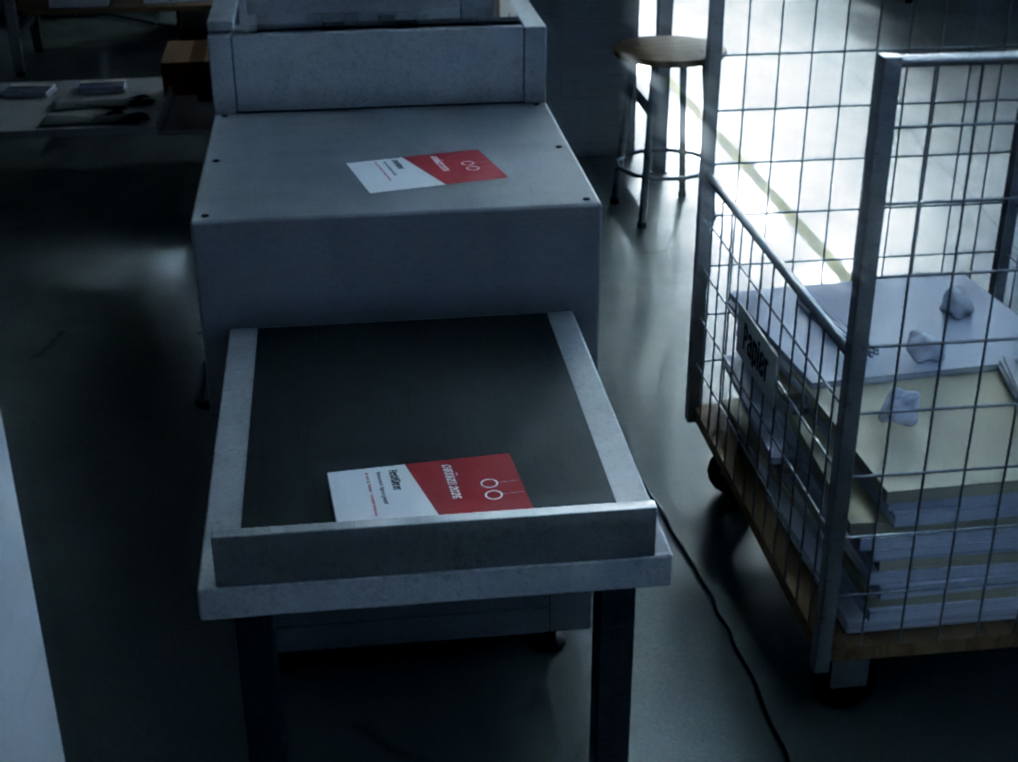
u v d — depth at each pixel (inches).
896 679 90.31
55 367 131.93
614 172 183.48
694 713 87.42
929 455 83.16
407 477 62.33
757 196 174.75
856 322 72.72
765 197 174.40
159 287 149.26
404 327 78.23
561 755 84.05
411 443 66.33
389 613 88.15
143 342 136.85
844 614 84.25
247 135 89.79
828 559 79.14
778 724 86.47
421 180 81.49
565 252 78.90
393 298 78.85
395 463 64.64
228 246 76.34
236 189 80.25
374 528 55.59
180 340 137.23
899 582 82.79
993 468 78.25
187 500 110.40
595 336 81.44
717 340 136.73
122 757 84.05
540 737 85.49
